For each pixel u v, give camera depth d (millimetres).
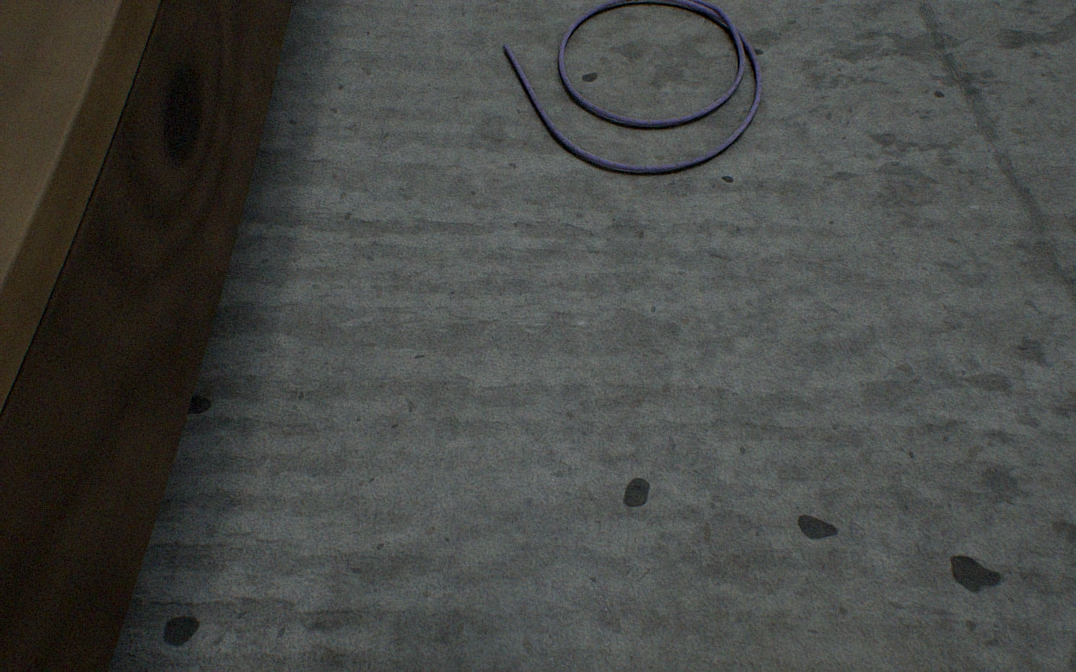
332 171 515
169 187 303
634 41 575
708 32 578
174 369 306
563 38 569
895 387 433
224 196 349
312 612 376
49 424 237
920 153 517
